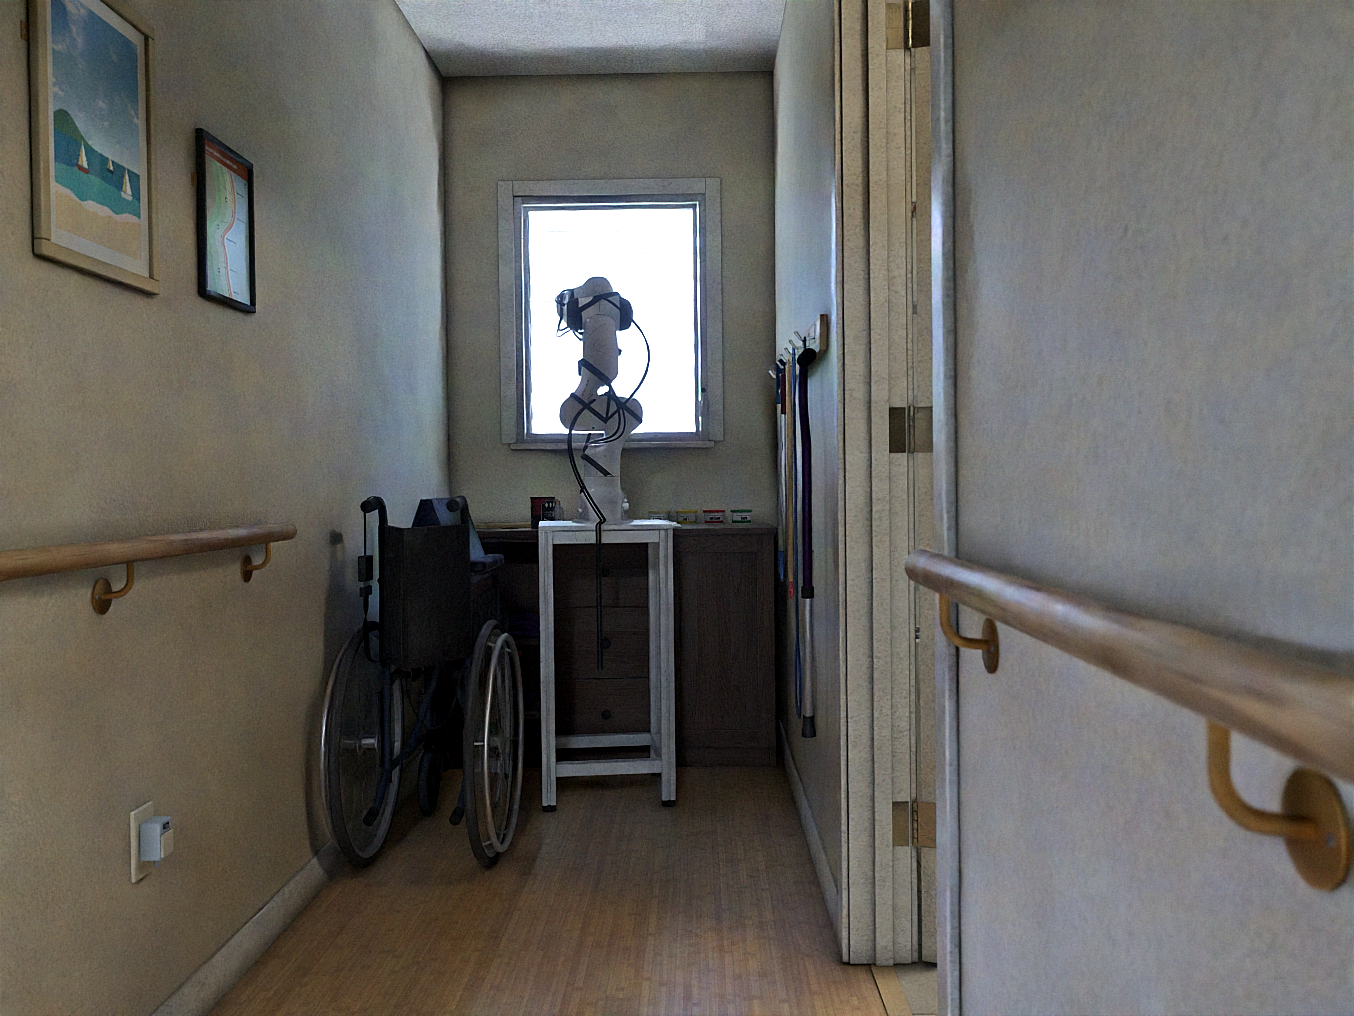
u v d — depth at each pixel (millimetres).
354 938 2418
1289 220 553
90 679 1717
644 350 4200
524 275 4199
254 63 2385
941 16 1262
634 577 3797
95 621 1733
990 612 885
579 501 3521
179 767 2006
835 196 2232
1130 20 752
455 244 4189
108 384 1779
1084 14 840
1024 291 1002
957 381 1264
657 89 4166
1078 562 867
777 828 3148
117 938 1787
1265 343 578
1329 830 517
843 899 2255
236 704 2255
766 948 2341
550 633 3316
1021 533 1020
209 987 2089
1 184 1511
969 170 1198
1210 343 640
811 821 2938
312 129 2743
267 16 2461
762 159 4164
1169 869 705
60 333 1647
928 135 2208
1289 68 552
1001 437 1084
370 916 2541
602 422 3474
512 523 3962
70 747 1660
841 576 2244
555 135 4175
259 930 2327
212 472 2156
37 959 1572
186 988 2005
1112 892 803
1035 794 986
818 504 2751
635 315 4198
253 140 2375
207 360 2140
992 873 1136
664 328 4247
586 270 4198
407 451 3603
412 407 3673
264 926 2354
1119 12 771
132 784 1840
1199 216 652
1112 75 785
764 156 4163
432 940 2403
